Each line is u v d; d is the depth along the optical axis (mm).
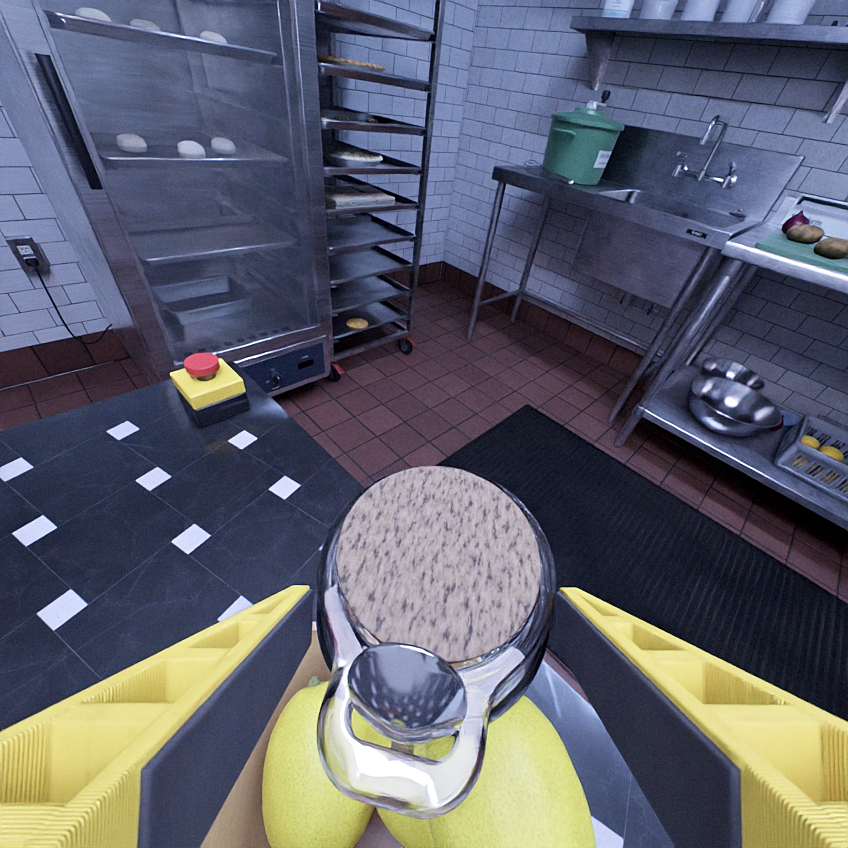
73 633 322
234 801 225
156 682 55
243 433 517
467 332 2300
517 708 186
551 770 167
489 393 1939
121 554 376
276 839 211
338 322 1835
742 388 1590
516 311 2540
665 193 1732
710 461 1767
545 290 2395
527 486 1490
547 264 2316
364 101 1876
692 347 1950
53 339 1548
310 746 224
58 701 289
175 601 351
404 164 1568
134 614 339
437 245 2769
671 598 1215
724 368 1827
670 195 1722
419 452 1563
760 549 1409
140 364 1409
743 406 1590
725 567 1330
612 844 271
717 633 1149
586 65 1784
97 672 305
